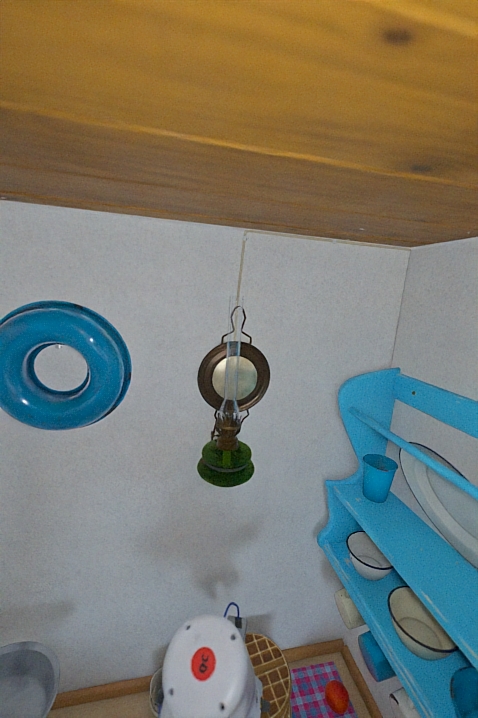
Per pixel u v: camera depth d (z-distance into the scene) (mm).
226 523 748
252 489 742
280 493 762
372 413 717
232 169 320
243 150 275
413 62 162
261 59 168
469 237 553
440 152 255
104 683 775
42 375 590
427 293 645
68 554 679
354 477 754
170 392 648
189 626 409
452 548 572
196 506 720
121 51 169
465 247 564
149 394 640
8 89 210
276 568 810
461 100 190
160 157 302
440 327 613
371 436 731
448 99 189
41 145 294
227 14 142
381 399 714
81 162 329
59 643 724
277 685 681
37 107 230
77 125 252
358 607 629
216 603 794
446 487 549
